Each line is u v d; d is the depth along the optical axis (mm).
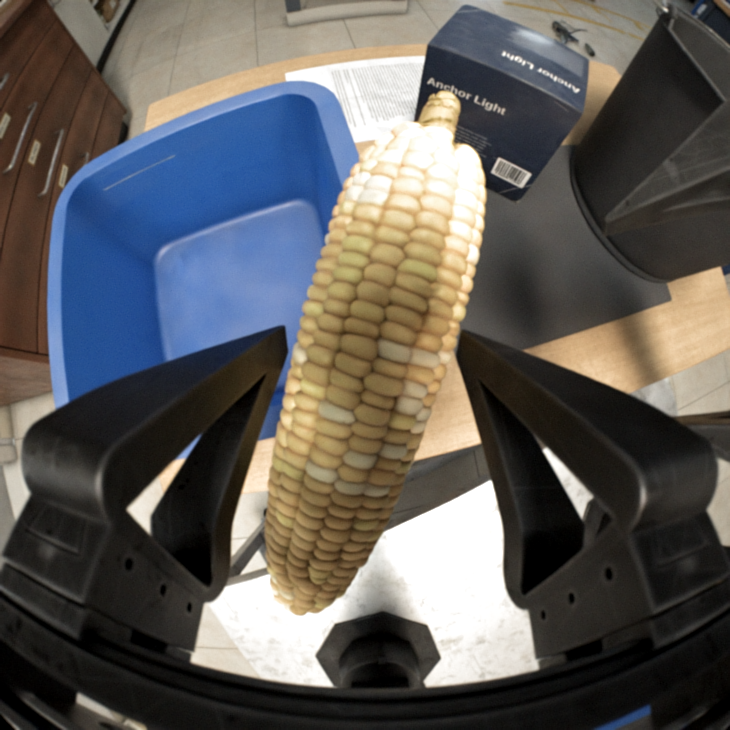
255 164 305
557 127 249
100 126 890
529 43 228
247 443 83
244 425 82
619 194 305
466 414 357
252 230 371
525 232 381
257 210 371
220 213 356
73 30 787
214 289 363
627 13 1431
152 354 331
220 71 1188
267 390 95
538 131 265
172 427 51
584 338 369
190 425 56
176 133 233
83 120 777
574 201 390
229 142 267
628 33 1363
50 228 685
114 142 1004
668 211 65
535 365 73
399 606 488
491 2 1308
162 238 355
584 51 1277
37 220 626
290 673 465
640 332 372
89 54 997
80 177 226
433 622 484
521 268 376
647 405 51
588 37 1307
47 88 545
